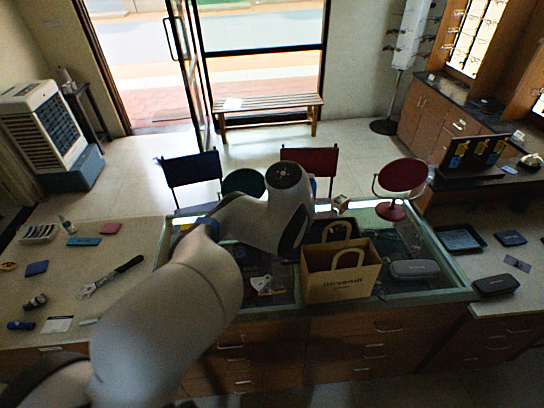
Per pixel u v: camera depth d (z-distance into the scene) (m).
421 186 1.346
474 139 1.220
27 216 2.726
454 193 1.453
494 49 2.148
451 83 2.658
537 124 2.014
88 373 0.290
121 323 0.260
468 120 2.256
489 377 1.568
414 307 0.975
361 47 3.309
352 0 2.998
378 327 1.094
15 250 1.227
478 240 1.307
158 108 4.446
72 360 0.302
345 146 3.379
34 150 2.616
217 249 0.385
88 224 1.324
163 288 0.296
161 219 1.326
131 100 4.737
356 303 0.987
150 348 0.255
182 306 0.289
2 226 2.640
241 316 0.972
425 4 2.722
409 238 1.494
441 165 1.301
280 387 1.488
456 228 1.370
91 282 1.089
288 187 0.514
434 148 2.702
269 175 0.533
